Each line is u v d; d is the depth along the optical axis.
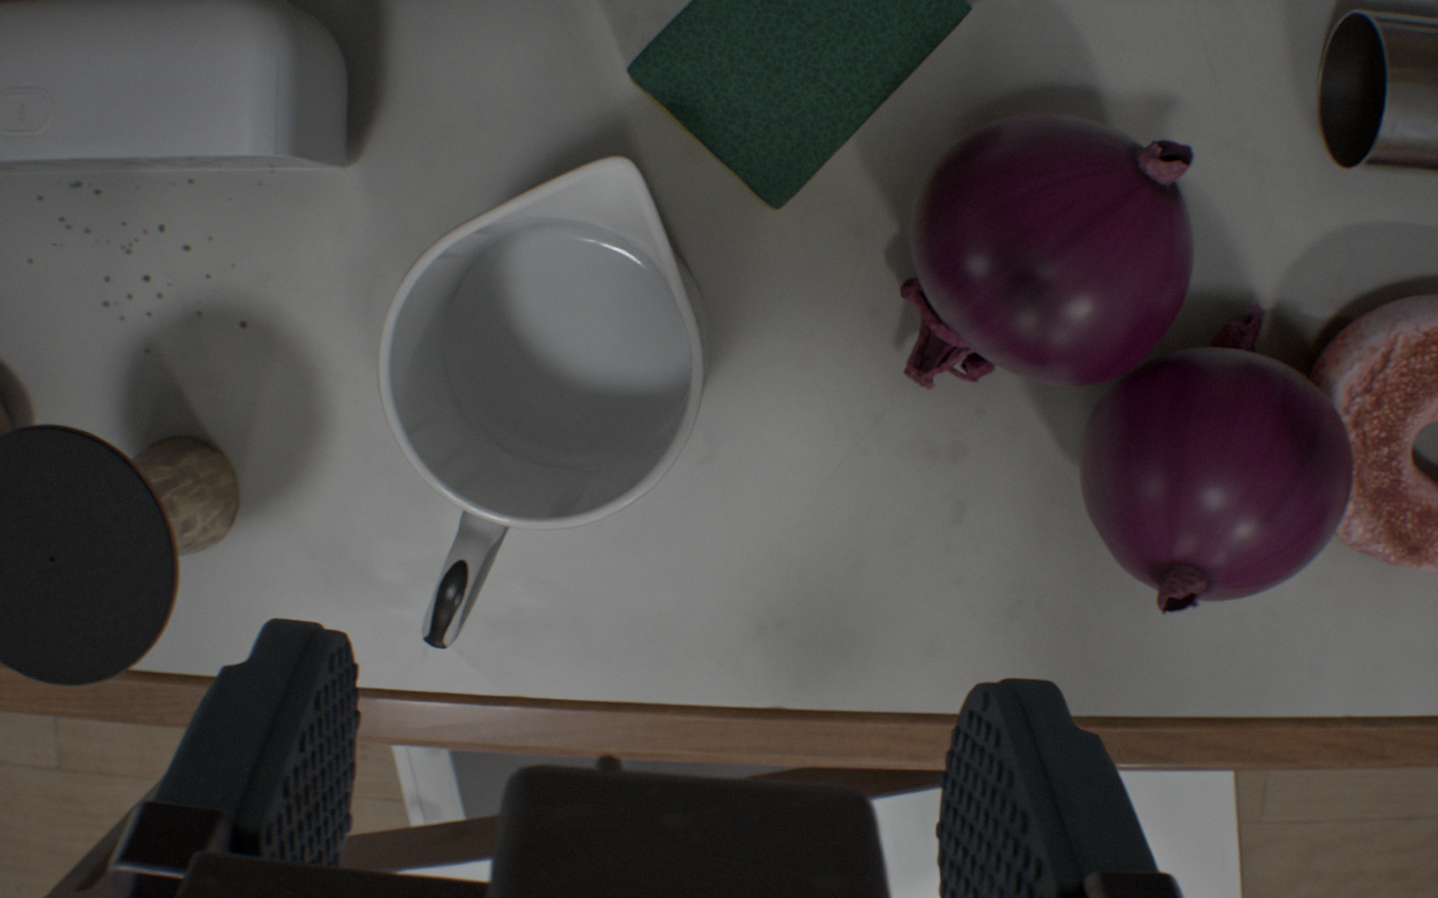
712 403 0.406
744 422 0.407
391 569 0.411
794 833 0.109
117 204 0.393
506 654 0.416
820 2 0.367
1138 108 0.396
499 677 0.417
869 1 0.367
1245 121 0.397
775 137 0.372
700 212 0.398
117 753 1.351
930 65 0.393
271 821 0.144
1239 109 0.396
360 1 0.386
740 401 0.406
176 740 1.350
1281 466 0.337
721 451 0.408
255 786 0.147
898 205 0.399
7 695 0.415
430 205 0.396
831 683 0.419
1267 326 0.405
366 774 1.358
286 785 0.150
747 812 0.111
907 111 0.395
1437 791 1.390
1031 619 0.418
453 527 0.410
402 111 0.391
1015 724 0.175
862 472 0.410
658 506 0.410
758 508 0.411
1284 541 0.343
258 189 0.394
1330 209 0.401
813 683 0.419
